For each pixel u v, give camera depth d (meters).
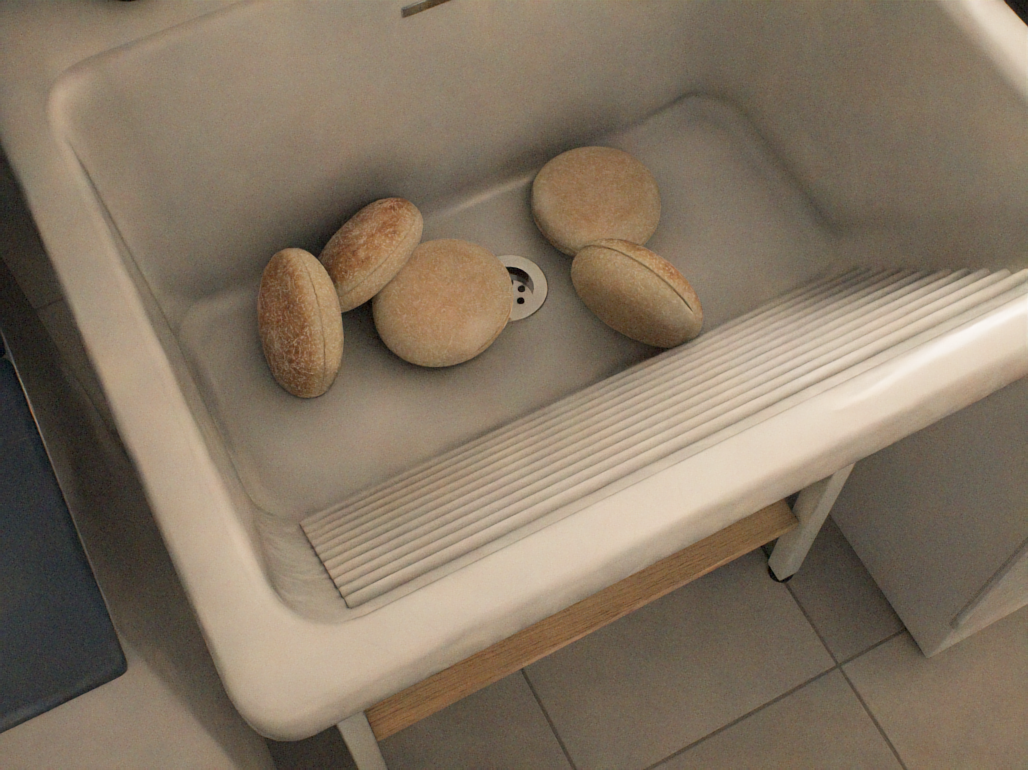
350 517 0.934
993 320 0.767
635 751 1.509
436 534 0.814
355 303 1.045
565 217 1.104
